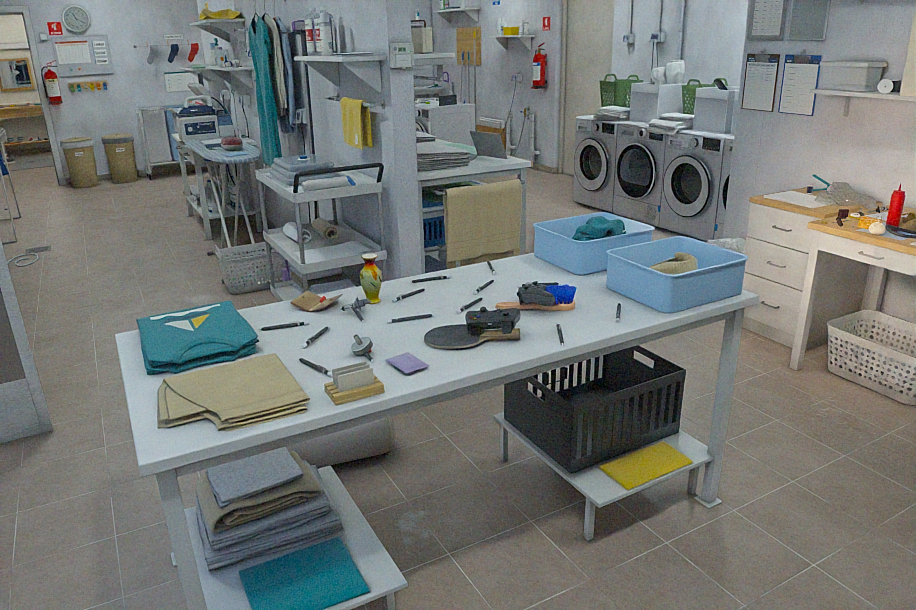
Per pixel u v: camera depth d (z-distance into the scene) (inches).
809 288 125.82
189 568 58.49
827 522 90.57
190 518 82.57
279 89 172.50
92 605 79.66
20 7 302.49
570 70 305.64
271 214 236.08
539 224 99.20
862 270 140.77
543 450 94.50
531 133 330.78
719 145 201.05
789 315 139.59
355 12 135.34
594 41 287.88
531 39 319.42
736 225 170.41
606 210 252.68
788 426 113.36
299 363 68.43
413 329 75.81
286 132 183.26
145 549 88.82
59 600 80.38
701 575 82.46
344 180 137.63
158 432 56.66
